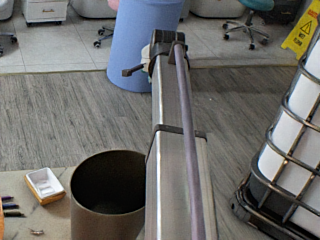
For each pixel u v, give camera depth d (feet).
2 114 9.797
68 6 14.774
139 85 10.492
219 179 8.233
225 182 8.166
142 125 9.571
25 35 12.937
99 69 11.441
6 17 13.528
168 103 2.277
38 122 9.589
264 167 6.794
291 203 6.557
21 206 4.408
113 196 3.974
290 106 6.135
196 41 12.965
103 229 3.258
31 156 8.703
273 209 6.919
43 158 8.662
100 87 10.763
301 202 6.332
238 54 12.397
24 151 8.819
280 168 6.423
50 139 9.134
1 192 4.557
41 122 9.591
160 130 2.049
